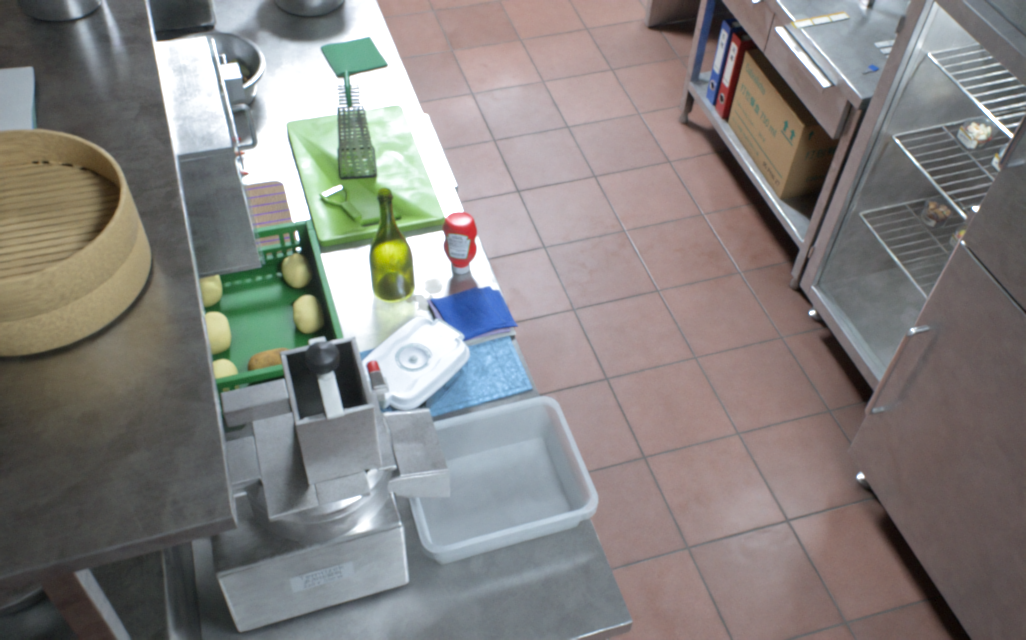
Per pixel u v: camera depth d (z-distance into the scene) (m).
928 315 2.301
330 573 1.622
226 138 1.569
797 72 2.998
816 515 2.789
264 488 1.519
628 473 2.854
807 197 3.347
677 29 4.320
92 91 1.581
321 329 2.113
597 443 2.917
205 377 1.229
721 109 3.592
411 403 1.904
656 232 3.506
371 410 1.432
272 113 2.595
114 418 1.186
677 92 4.034
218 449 1.162
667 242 3.475
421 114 2.616
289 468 1.543
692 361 3.130
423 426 1.679
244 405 1.423
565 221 3.528
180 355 1.250
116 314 1.274
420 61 4.116
